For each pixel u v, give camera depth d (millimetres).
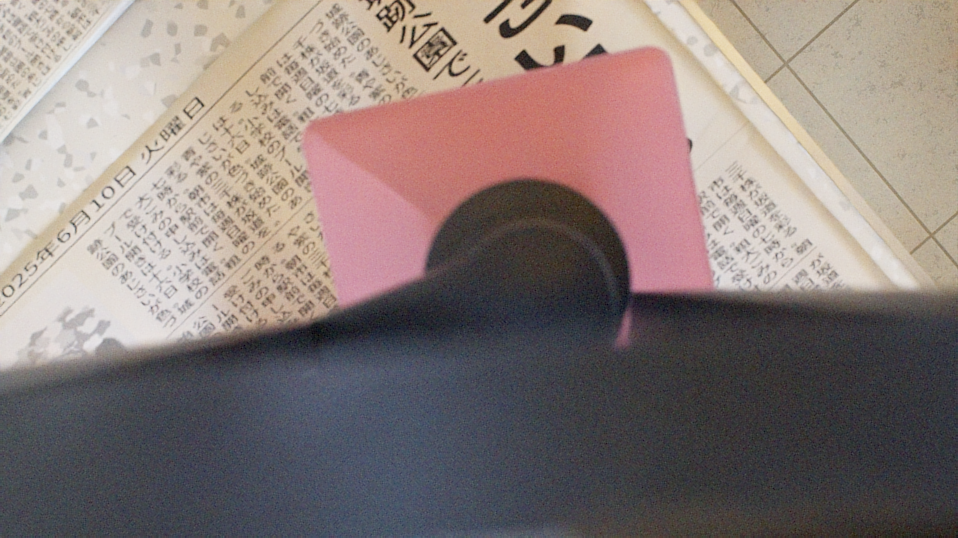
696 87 268
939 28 944
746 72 269
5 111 267
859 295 55
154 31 269
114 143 273
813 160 272
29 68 266
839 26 945
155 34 269
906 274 275
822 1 943
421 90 270
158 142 273
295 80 269
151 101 272
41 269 277
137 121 272
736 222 273
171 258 277
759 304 61
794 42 948
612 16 267
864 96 953
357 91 270
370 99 270
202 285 278
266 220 275
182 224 275
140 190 274
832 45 947
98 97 272
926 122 955
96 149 274
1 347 280
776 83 953
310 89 270
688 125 270
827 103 954
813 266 274
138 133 273
